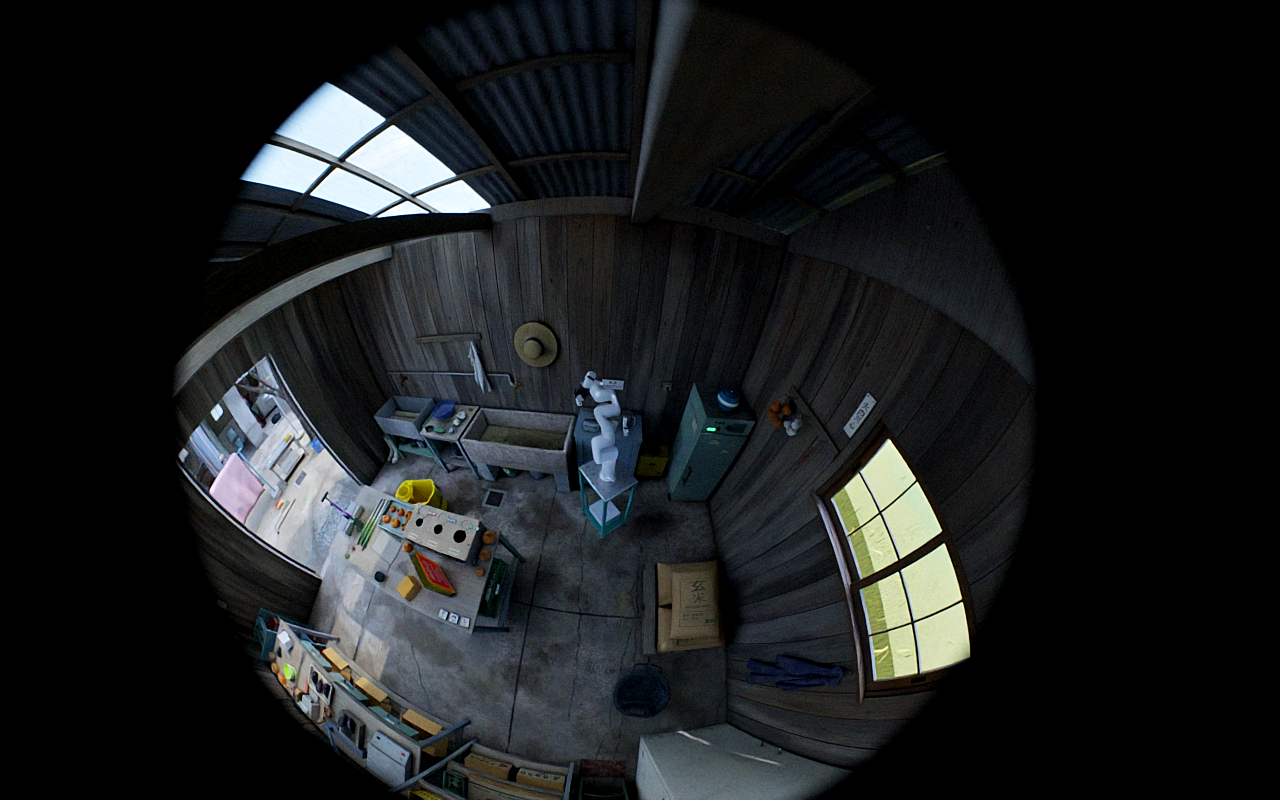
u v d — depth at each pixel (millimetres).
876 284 556
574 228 1341
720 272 1456
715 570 1631
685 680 1160
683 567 1784
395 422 2162
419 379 2332
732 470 2114
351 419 1986
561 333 1916
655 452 2553
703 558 2061
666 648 1268
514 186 1015
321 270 704
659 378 2140
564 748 653
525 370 2188
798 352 1254
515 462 2265
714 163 179
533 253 1470
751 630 1154
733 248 1316
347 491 2105
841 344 869
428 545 1183
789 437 1335
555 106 444
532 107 429
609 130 617
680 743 587
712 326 1755
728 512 2054
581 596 1778
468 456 2365
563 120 536
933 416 346
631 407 2395
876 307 593
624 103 435
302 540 1295
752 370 1882
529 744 640
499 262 1511
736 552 1738
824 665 450
